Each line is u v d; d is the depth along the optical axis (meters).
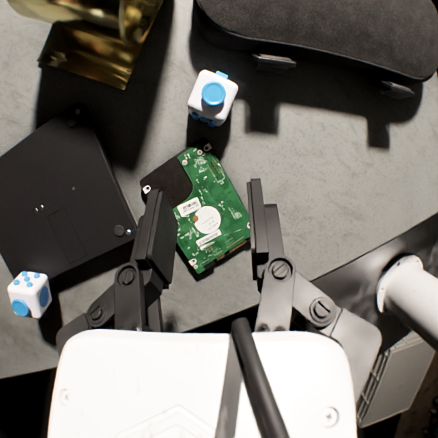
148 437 0.055
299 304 0.088
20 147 0.187
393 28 0.159
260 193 0.111
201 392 0.060
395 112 0.220
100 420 0.059
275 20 0.159
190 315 0.259
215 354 0.066
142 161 0.218
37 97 0.194
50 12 0.123
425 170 0.239
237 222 0.228
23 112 0.196
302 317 0.088
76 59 0.188
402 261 0.382
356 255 0.258
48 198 0.200
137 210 0.229
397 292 0.361
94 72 0.193
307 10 0.155
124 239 0.215
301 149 0.225
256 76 0.206
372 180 0.237
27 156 0.189
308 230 0.245
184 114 0.211
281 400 0.056
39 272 0.217
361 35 0.163
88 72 0.192
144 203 0.228
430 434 1.865
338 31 0.163
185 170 0.213
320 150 0.225
